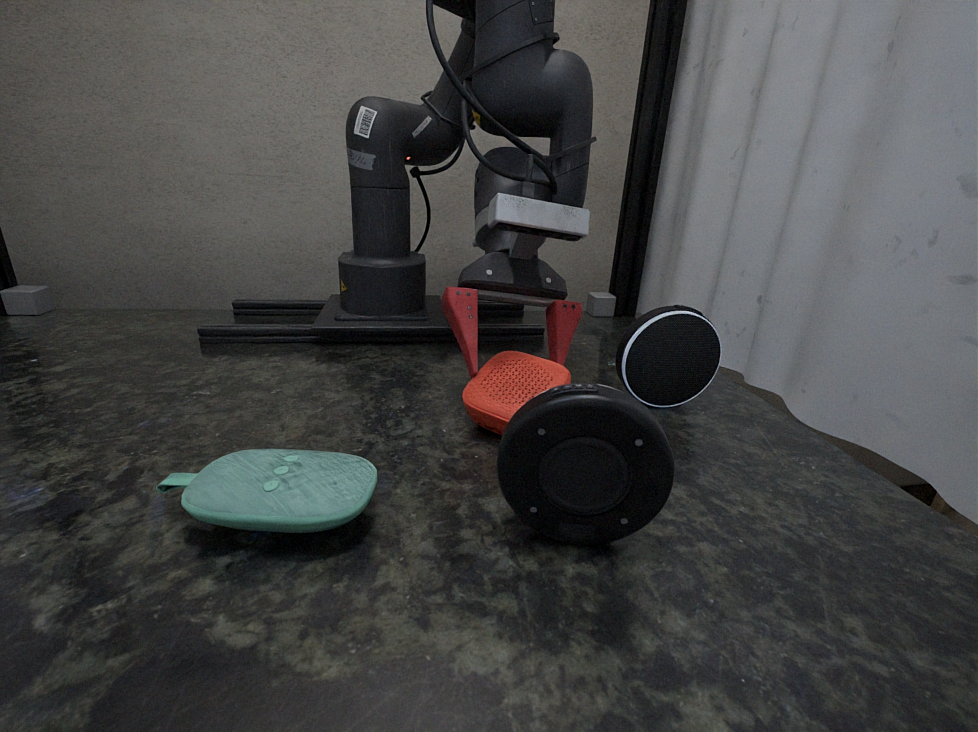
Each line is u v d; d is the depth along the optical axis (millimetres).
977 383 360
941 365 385
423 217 1010
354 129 588
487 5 446
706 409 506
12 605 246
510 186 484
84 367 523
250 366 549
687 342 469
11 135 829
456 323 447
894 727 213
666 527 329
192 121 871
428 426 441
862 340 433
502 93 462
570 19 929
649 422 270
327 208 968
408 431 431
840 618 266
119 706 204
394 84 912
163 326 662
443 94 653
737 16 585
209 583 265
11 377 491
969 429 361
